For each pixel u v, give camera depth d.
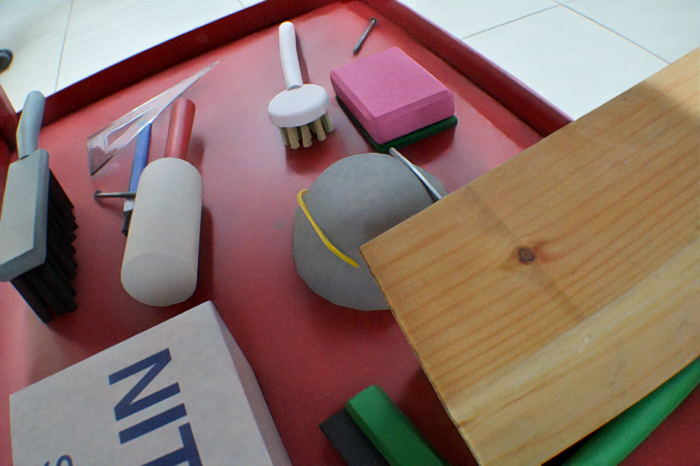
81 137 0.591
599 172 0.218
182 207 0.387
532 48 0.849
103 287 0.406
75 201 0.500
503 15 0.948
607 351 0.194
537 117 0.409
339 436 0.274
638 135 0.222
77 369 0.272
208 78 0.611
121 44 1.296
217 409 0.238
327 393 0.303
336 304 0.346
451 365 0.191
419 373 0.299
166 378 0.256
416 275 0.222
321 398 0.302
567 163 0.228
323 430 0.278
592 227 0.204
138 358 0.268
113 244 0.440
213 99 0.572
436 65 0.519
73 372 0.271
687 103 0.222
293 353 0.327
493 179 0.238
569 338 0.182
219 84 0.593
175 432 0.234
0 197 0.542
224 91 0.578
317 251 0.344
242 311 0.359
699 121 0.213
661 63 0.752
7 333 0.395
